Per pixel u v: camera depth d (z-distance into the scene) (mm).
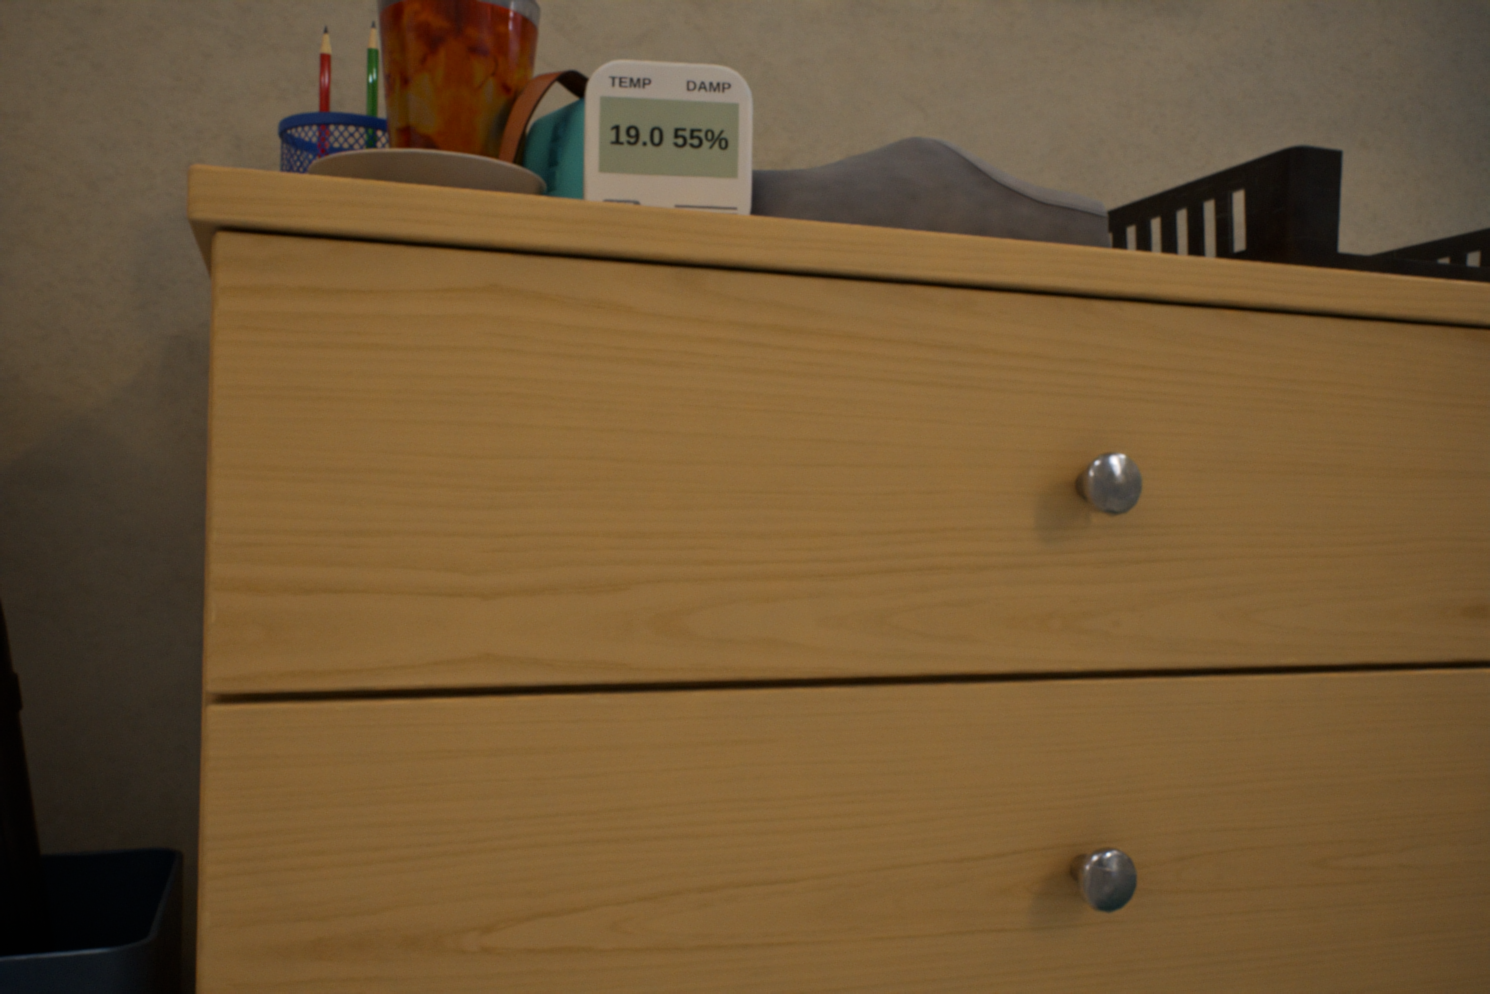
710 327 572
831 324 591
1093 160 1069
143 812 842
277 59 871
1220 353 657
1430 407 699
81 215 833
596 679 556
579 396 554
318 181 516
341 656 523
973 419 613
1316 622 675
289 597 517
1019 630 620
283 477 516
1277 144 1128
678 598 567
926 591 605
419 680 532
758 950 578
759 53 978
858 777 593
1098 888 603
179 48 852
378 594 528
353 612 524
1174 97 1095
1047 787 624
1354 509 683
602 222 552
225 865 509
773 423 581
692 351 570
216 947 508
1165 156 1091
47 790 825
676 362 567
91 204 835
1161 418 646
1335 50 1148
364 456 526
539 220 544
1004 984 616
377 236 527
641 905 561
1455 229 1190
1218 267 651
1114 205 1075
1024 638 621
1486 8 1203
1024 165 1049
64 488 829
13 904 691
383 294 529
